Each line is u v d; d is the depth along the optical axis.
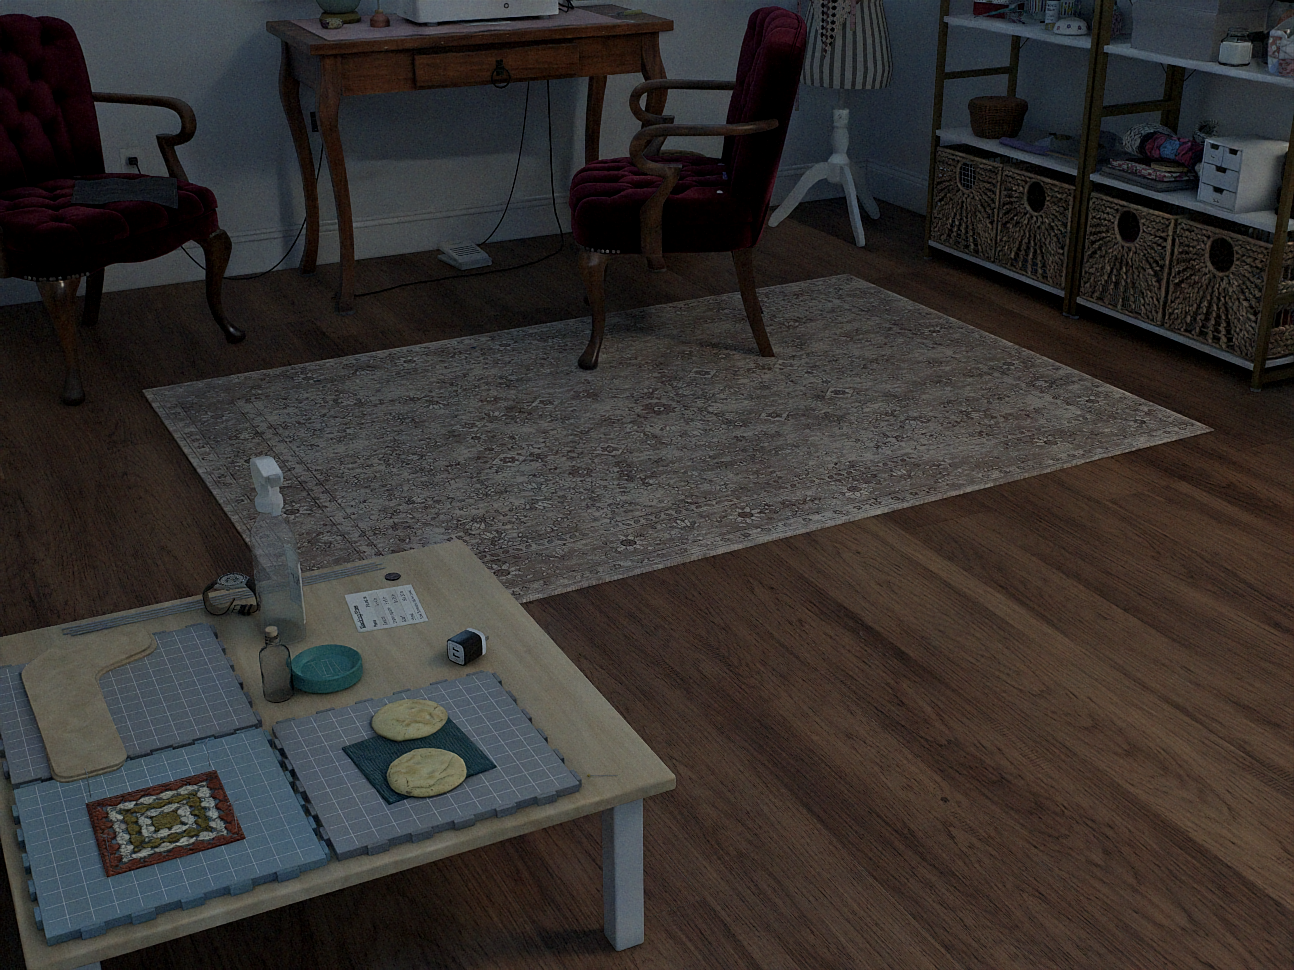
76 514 3.201
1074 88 4.698
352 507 3.212
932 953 1.972
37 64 4.023
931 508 3.208
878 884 2.098
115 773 1.861
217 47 4.559
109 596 2.869
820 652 2.669
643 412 3.702
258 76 4.642
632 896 1.952
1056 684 2.569
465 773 1.842
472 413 3.702
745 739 2.423
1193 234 3.923
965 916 2.037
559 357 4.071
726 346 4.147
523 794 1.818
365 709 1.989
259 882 1.685
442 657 2.133
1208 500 3.239
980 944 1.987
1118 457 3.452
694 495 3.259
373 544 3.051
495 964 1.957
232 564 2.987
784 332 4.253
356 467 3.404
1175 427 3.602
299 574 2.142
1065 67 4.716
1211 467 3.398
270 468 2.074
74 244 3.664
